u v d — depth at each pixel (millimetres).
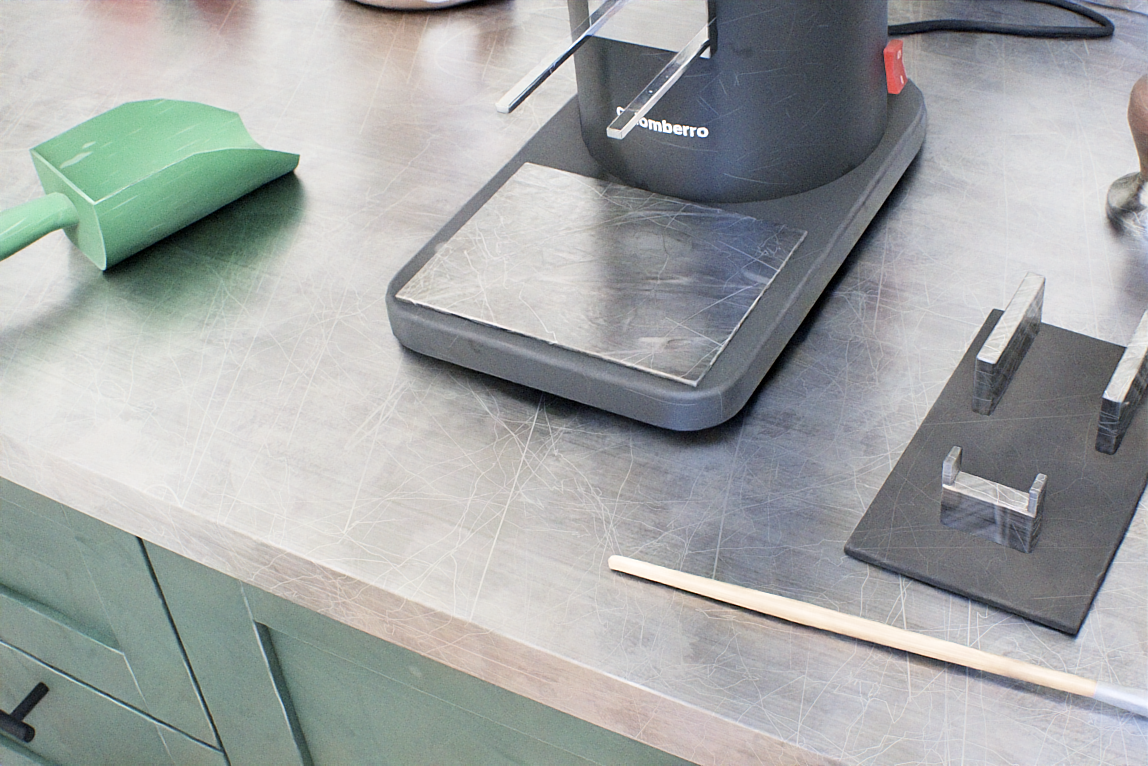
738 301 809
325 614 777
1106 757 627
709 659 686
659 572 716
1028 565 699
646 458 781
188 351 876
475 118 1023
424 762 898
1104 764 624
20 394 863
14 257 962
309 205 969
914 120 924
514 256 854
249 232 954
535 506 764
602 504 761
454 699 820
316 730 943
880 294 856
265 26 1148
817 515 742
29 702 1099
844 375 811
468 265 852
